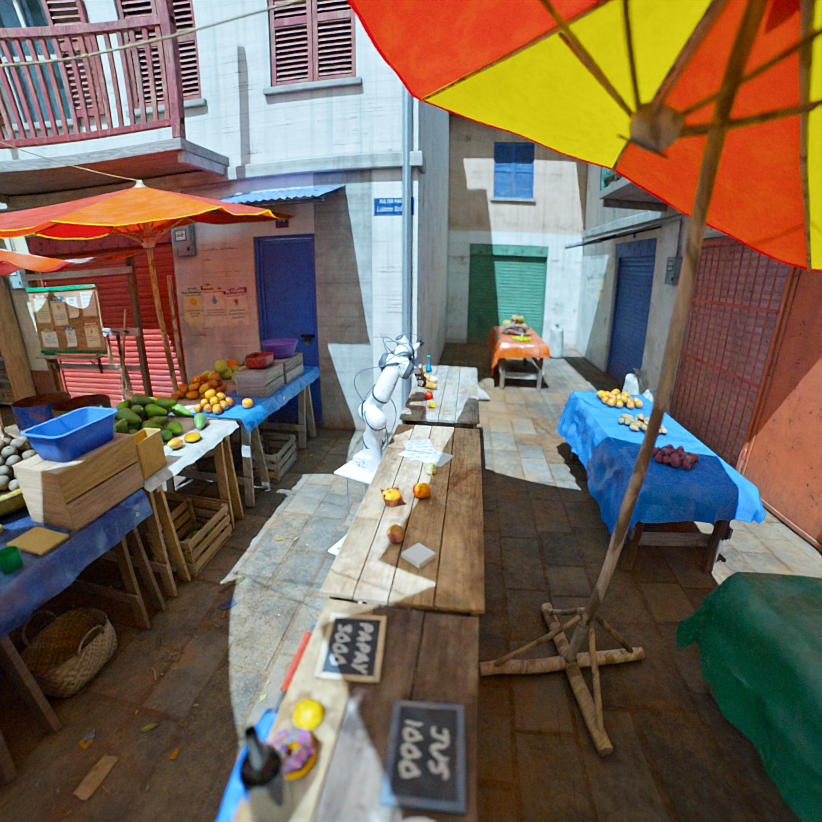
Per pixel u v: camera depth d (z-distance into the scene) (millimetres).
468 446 2394
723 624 1386
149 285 4569
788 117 1011
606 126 1390
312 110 3614
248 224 4069
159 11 2828
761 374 3159
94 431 1600
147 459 1931
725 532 2164
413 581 1341
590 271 8157
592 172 7775
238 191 3973
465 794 704
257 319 4382
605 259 7175
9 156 4230
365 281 4076
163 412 2582
